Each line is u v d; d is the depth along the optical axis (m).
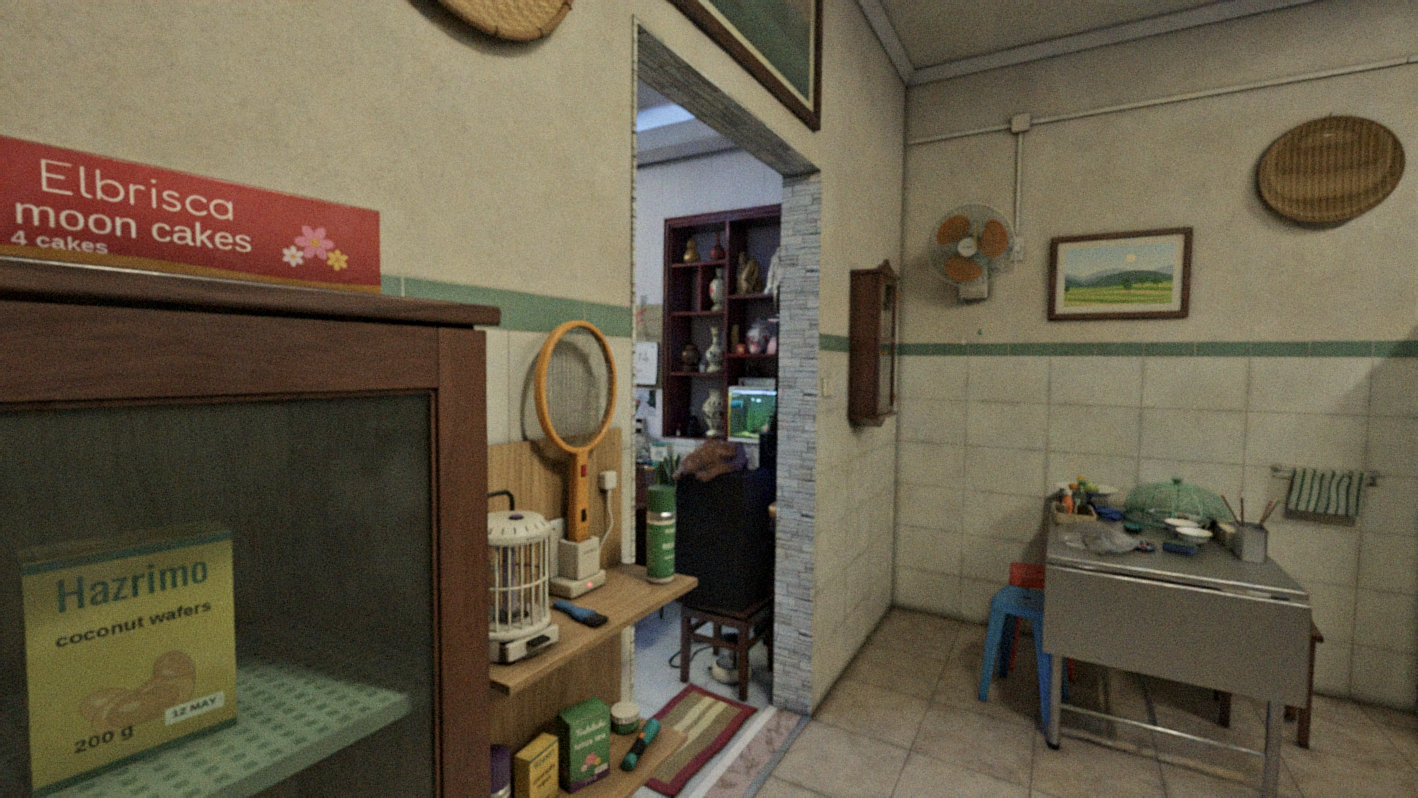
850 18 2.651
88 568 0.455
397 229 0.907
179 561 0.496
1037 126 3.217
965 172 3.399
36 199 0.375
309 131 0.798
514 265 1.100
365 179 0.863
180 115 0.682
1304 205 2.692
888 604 3.627
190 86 0.689
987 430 3.394
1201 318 2.910
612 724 1.311
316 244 0.500
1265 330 2.797
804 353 2.463
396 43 0.895
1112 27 2.987
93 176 0.395
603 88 1.289
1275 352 2.781
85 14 0.614
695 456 2.535
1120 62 3.027
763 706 2.602
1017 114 3.261
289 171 0.779
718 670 2.806
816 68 2.283
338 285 0.515
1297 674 1.910
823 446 2.543
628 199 1.374
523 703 1.137
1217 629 2.007
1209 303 2.893
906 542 3.640
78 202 0.390
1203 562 2.211
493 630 0.912
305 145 0.794
